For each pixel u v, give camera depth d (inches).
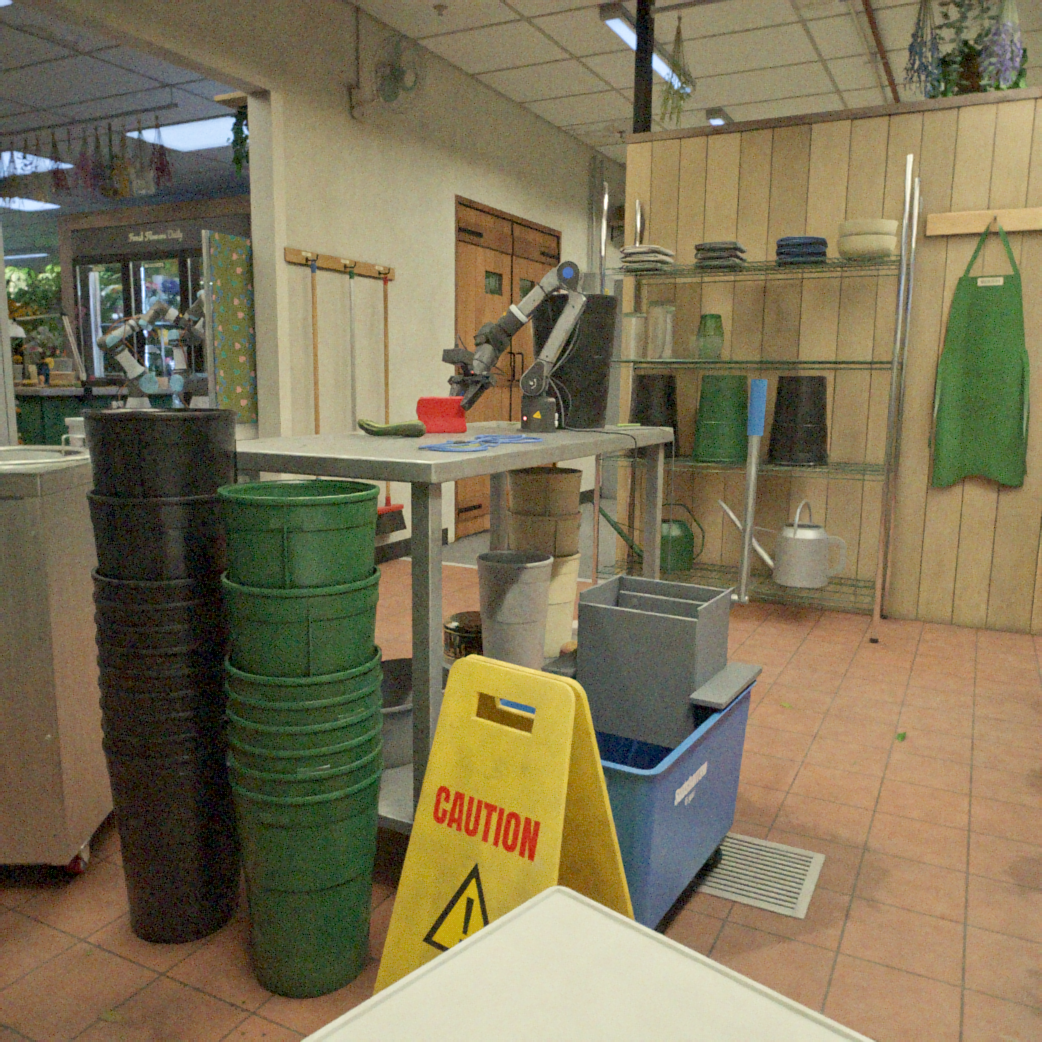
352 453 63.96
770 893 69.77
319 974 57.41
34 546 63.28
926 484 147.38
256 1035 54.32
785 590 160.09
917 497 148.26
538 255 246.25
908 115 141.51
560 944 36.53
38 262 504.62
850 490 152.92
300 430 165.76
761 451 158.74
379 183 180.74
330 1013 56.27
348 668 55.04
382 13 173.68
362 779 56.54
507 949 36.17
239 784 55.80
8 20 179.34
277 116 153.72
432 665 62.16
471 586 171.63
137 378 174.92
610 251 291.18
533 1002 33.11
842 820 81.81
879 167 144.36
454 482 216.12
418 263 195.19
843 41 185.16
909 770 92.52
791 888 70.49
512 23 177.82
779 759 94.83
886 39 183.80
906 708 110.12
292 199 158.99
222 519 54.36
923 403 145.98
